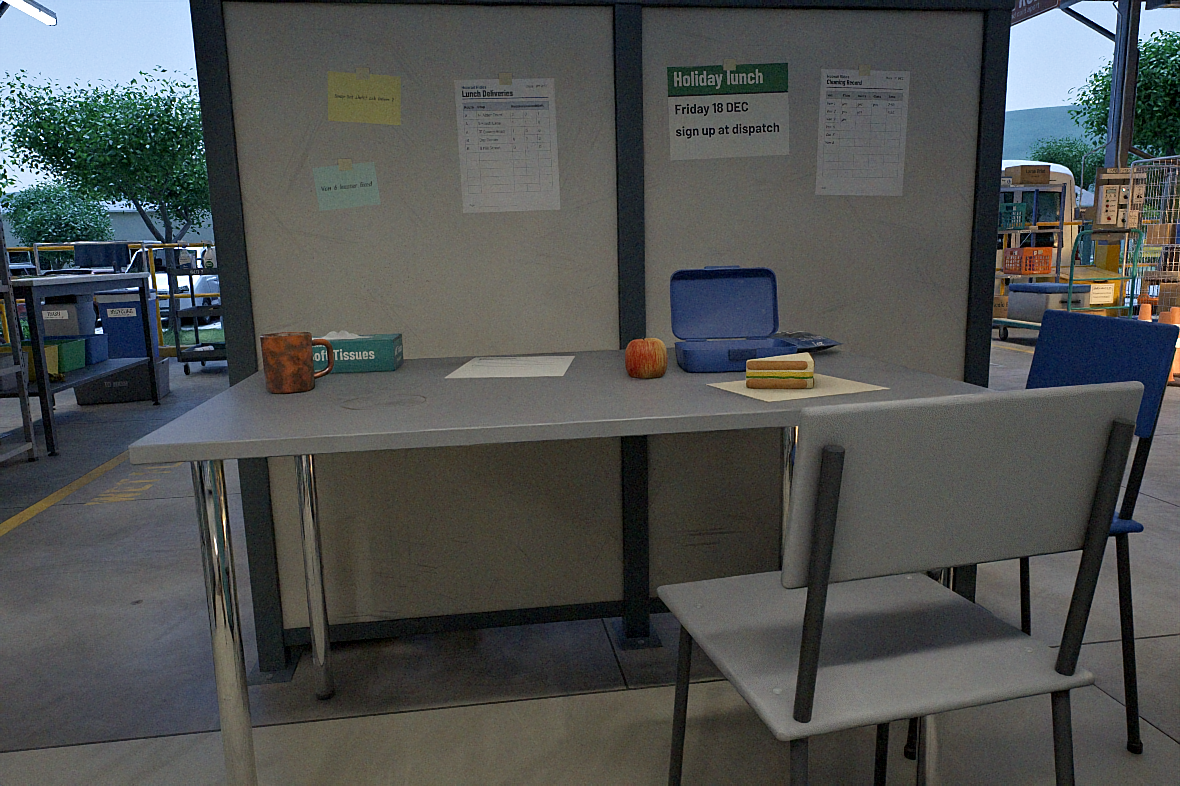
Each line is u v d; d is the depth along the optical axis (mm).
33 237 35706
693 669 1878
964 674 963
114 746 1640
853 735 1610
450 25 1737
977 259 1981
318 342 1403
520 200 1818
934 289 1993
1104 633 1996
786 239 1920
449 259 1820
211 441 1023
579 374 1488
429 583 1943
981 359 2028
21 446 3918
